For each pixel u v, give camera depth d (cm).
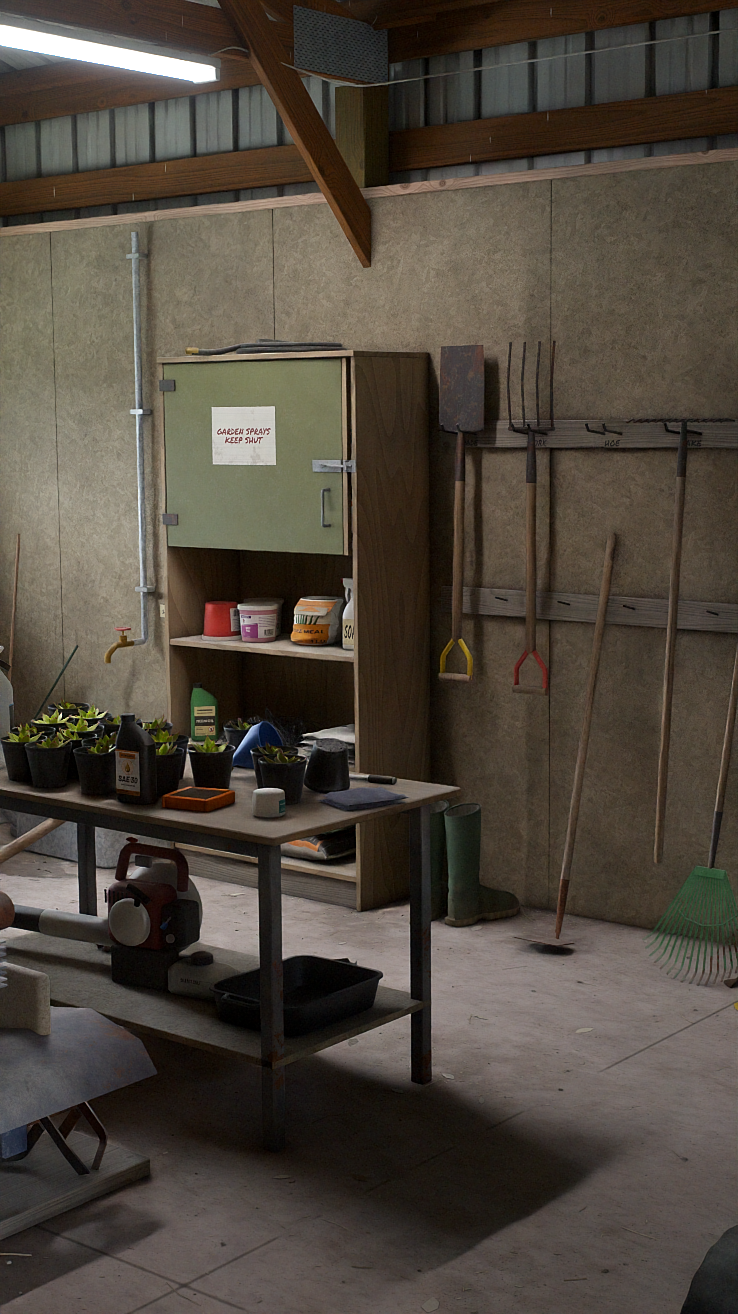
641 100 600.1
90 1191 405.5
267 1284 365.9
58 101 771.7
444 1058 493.2
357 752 631.9
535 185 610.2
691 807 598.1
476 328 631.2
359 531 622.7
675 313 582.6
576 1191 408.2
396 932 613.5
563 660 623.2
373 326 659.1
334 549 629.0
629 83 606.7
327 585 683.6
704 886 560.4
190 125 731.8
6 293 781.0
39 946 523.1
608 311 597.8
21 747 477.4
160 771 457.9
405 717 649.8
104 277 742.7
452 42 644.1
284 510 641.4
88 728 499.7
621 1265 372.6
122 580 754.9
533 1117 451.3
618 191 590.8
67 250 754.6
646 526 597.5
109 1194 409.0
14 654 802.8
